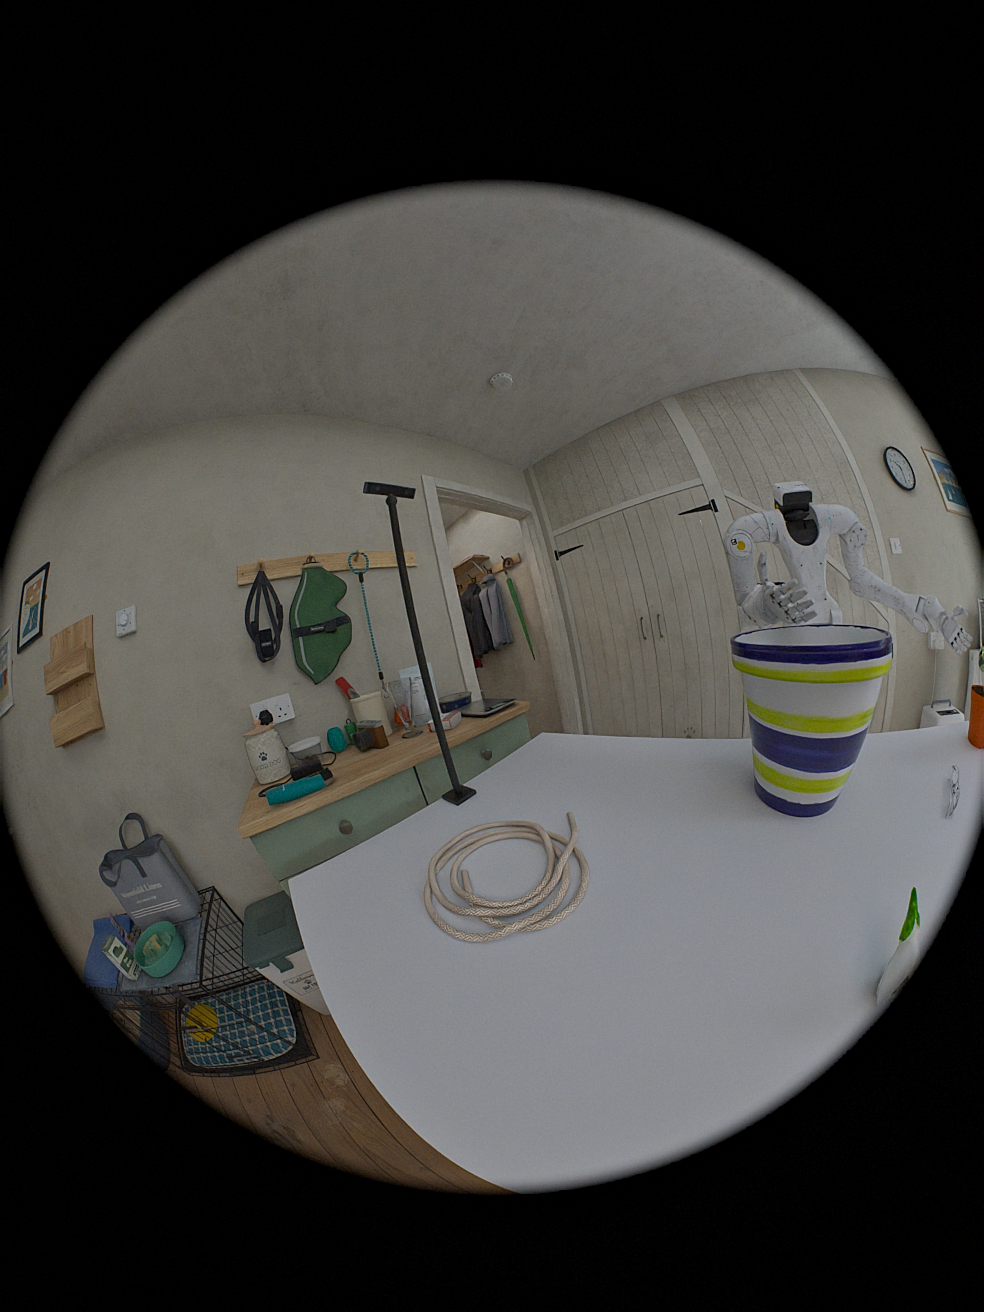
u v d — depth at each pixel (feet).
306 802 1.532
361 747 2.431
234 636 2.054
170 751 1.450
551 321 1.348
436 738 2.499
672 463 3.296
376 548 3.242
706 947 0.429
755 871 0.587
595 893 0.854
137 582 1.063
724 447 2.441
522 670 7.660
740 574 1.927
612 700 5.889
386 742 2.527
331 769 2.126
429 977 0.581
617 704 5.818
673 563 4.084
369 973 0.576
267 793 1.410
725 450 2.459
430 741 2.442
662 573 4.306
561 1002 0.435
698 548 3.635
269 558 2.269
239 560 2.007
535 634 6.988
